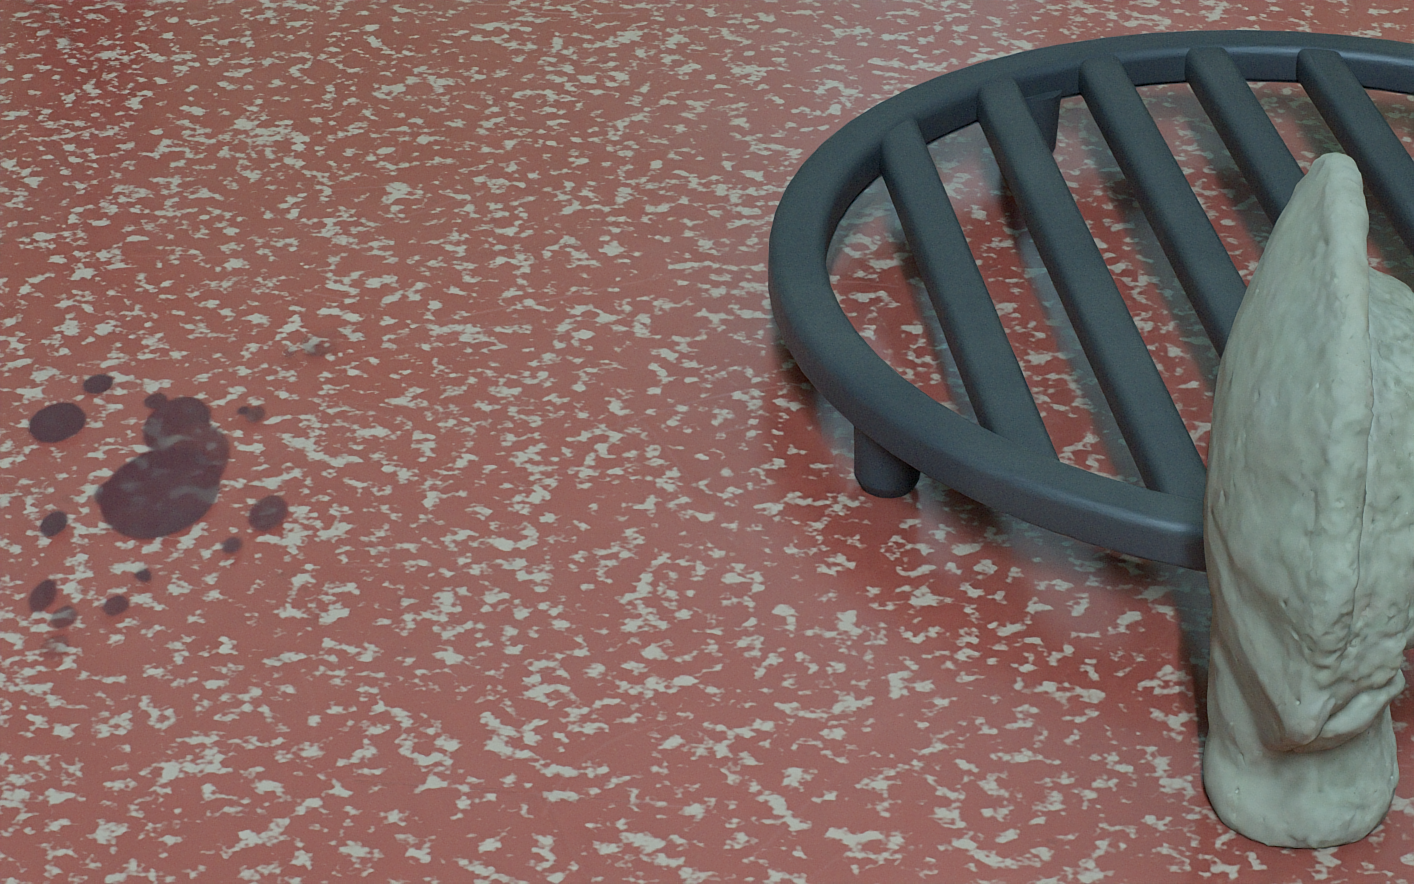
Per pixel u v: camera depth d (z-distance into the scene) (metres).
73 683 0.473
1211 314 0.546
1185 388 0.559
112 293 0.573
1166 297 0.586
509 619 0.493
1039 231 0.570
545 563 0.506
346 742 0.464
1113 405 0.524
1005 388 0.521
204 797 0.451
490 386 0.551
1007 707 0.478
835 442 0.540
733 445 0.538
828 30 0.678
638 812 0.453
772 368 0.560
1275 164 0.592
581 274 0.585
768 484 0.528
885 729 0.472
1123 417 0.518
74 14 0.674
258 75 0.651
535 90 0.649
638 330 0.569
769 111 0.645
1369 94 0.661
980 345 0.532
